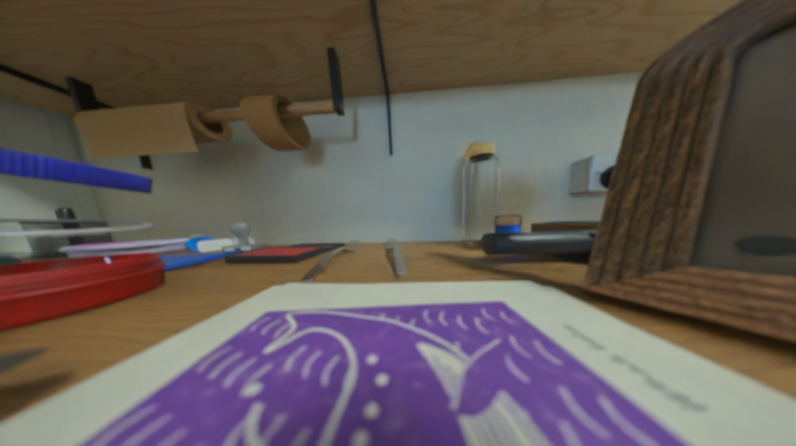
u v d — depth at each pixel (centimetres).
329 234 38.9
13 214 32.7
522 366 5.4
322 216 38.3
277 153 36.6
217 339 7.2
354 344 6.6
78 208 39.2
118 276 11.3
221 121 27.6
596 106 31.3
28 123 34.4
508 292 10.7
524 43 24.2
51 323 9.2
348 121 34.6
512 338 6.7
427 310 8.9
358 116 34.3
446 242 34.5
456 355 5.9
